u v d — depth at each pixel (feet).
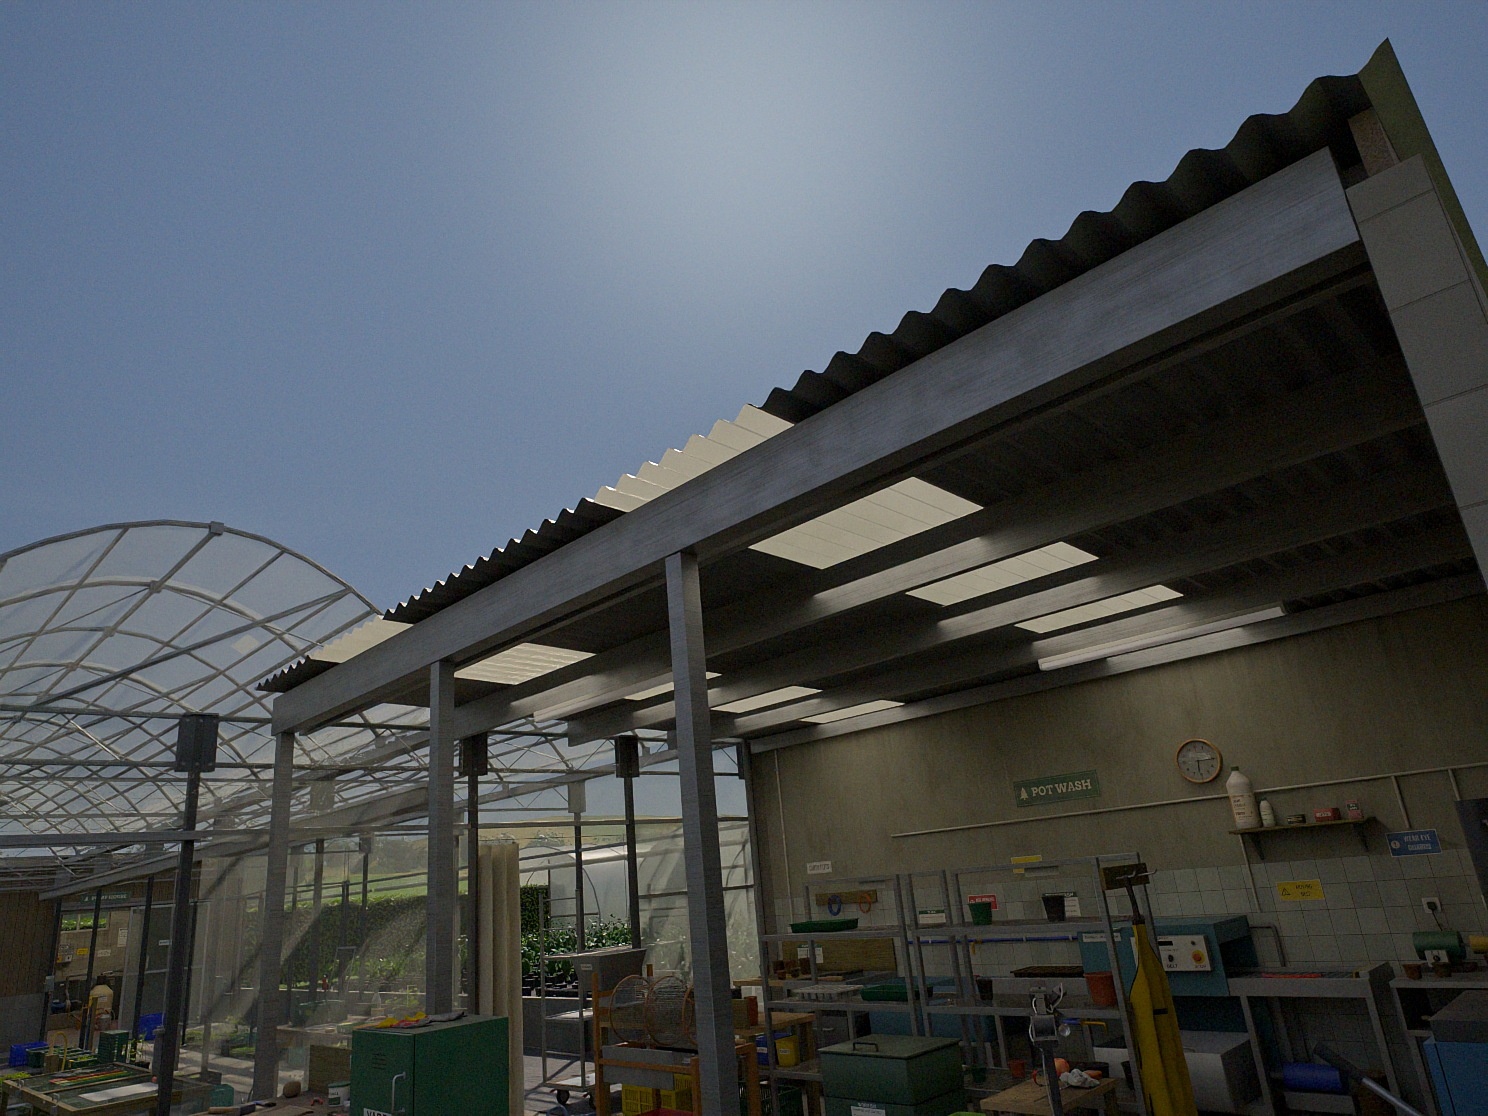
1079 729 23.526
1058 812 23.565
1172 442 11.729
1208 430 11.436
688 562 11.828
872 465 9.802
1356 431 10.291
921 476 12.416
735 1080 10.054
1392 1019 18.119
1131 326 7.923
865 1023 24.906
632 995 20.103
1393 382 10.114
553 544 13.966
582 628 17.963
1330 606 19.768
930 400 9.312
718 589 16.299
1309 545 16.442
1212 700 21.401
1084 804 23.125
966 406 8.992
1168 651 22.003
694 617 11.623
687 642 11.417
